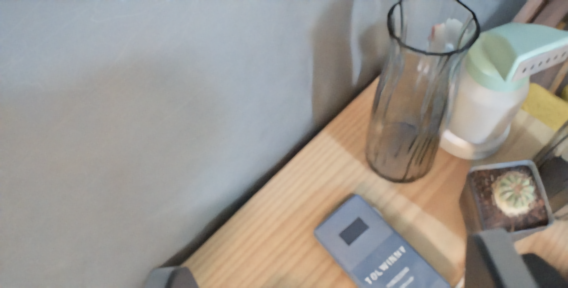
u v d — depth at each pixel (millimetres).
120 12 205
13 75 178
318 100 447
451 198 394
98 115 235
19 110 192
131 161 281
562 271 334
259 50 313
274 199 424
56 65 195
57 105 209
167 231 375
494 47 297
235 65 302
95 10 193
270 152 436
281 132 427
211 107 311
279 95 377
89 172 257
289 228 404
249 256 395
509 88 314
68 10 182
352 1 373
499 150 413
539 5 882
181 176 338
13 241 236
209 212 415
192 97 288
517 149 409
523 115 430
